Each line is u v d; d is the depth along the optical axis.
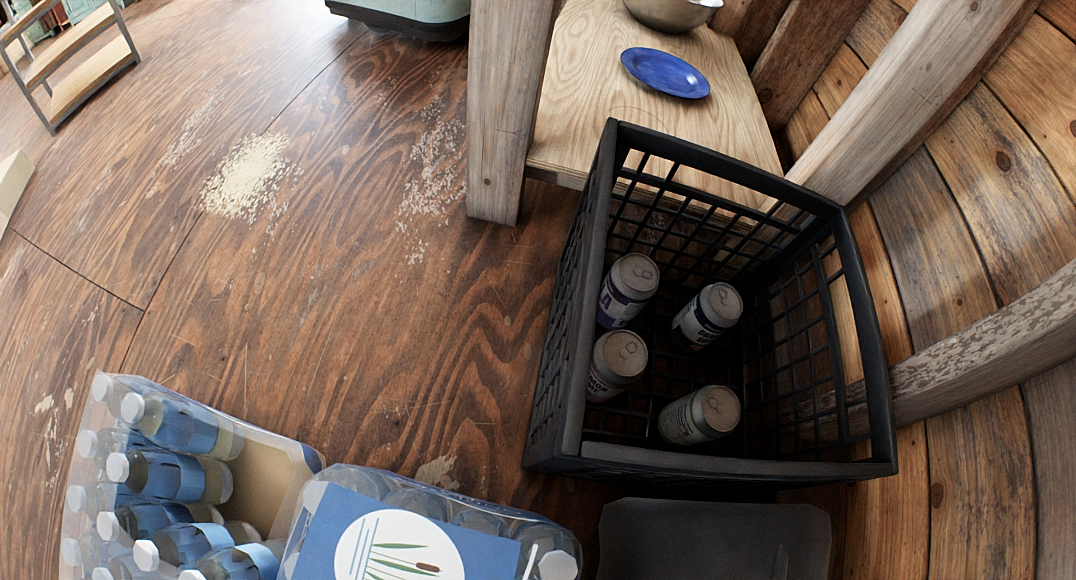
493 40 0.348
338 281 0.529
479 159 0.507
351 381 0.468
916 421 0.363
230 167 0.583
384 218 0.594
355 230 0.574
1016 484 0.189
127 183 0.513
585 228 0.378
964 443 0.282
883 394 0.287
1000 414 0.241
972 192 0.323
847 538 0.412
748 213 0.447
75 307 0.369
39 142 0.477
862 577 0.350
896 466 0.249
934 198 0.397
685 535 0.268
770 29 0.951
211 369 0.421
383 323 0.515
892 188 0.490
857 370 0.514
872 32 0.516
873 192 0.538
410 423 0.461
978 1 0.149
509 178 0.532
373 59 0.807
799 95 0.778
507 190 0.555
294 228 0.554
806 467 0.237
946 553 0.243
